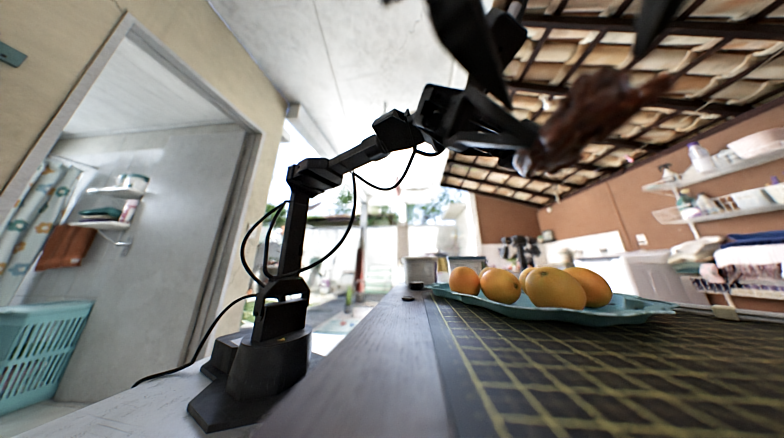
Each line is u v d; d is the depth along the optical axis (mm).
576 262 2363
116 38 872
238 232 1443
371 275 5497
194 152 1653
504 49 195
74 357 1209
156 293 1295
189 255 1362
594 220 2747
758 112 1454
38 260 1542
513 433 78
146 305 1275
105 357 1195
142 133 2033
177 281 1310
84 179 1909
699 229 1737
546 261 3740
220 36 1358
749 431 78
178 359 1159
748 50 1329
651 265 1788
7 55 627
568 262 3061
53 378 1180
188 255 1362
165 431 237
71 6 760
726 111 1545
